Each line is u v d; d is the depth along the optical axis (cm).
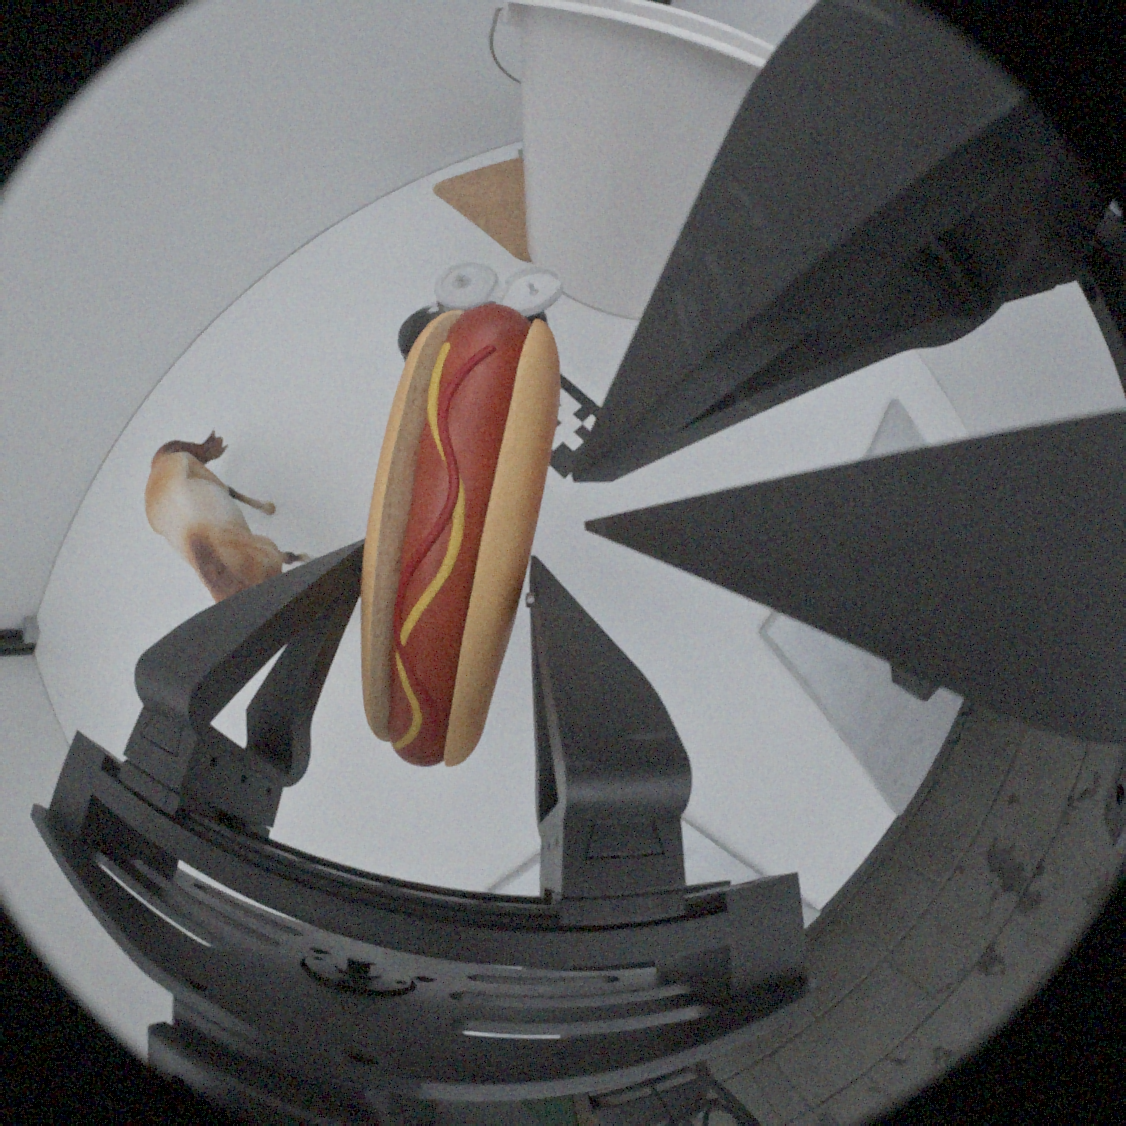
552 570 28.3
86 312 12.5
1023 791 30.3
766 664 28.9
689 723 27.7
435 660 10.0
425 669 10.0
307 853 5.4
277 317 28.8
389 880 5.4
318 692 8.8
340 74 13.2
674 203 17.3
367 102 18.3
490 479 9.4
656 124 11.7
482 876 24.4
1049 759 27.8
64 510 21.0
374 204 31.9
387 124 22.6
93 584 22.8
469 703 10.4
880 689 28.6
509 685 26.9
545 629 8.0
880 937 35.8
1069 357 13.5
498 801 25.6
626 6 8.9
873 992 23.3
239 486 26.5
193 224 16.8
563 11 5.8
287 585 7.9
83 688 20.6
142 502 25.0
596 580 28.5
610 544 28.9
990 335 24.5
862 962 33.2
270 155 17.1
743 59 5.6
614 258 24.2
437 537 9.2
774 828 27.0
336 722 25.1
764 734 28.1
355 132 21.2
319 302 29.4
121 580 23.6
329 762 24.6
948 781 55.0
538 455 9.2
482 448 9.0
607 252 23.8
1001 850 25.8
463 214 32.2
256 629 6.2
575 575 28.4
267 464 27.1
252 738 7.4
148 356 23.1
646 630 28.3
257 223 23.0
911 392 36.2
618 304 29.9
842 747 28.7
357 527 27.3
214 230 19.4
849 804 27.9
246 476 26.7
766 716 28.4
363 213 31.5
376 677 10.7
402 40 12.6
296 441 27.6
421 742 10.6
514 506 9.2
